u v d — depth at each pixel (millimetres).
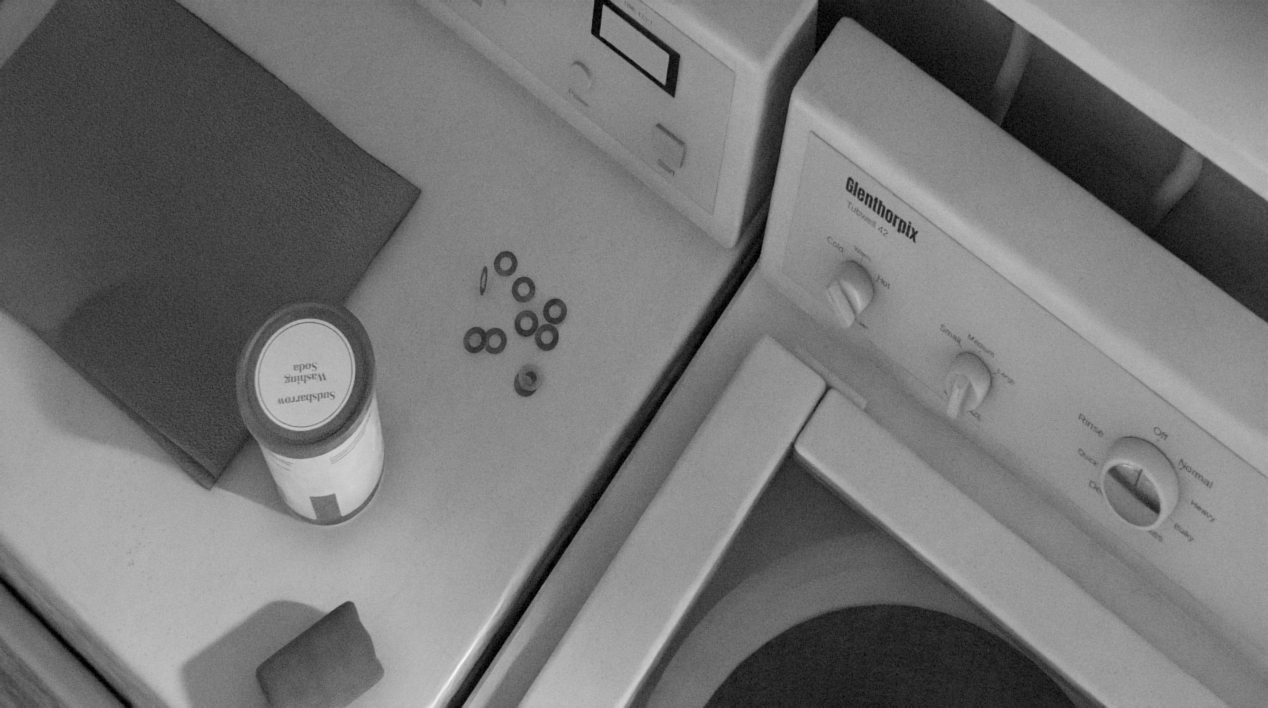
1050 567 1614
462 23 1849
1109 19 1096
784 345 1727
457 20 1852
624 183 1794
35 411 1722
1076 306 1542
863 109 1613
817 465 1655
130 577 1660
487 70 1845
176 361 1726
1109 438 1580
